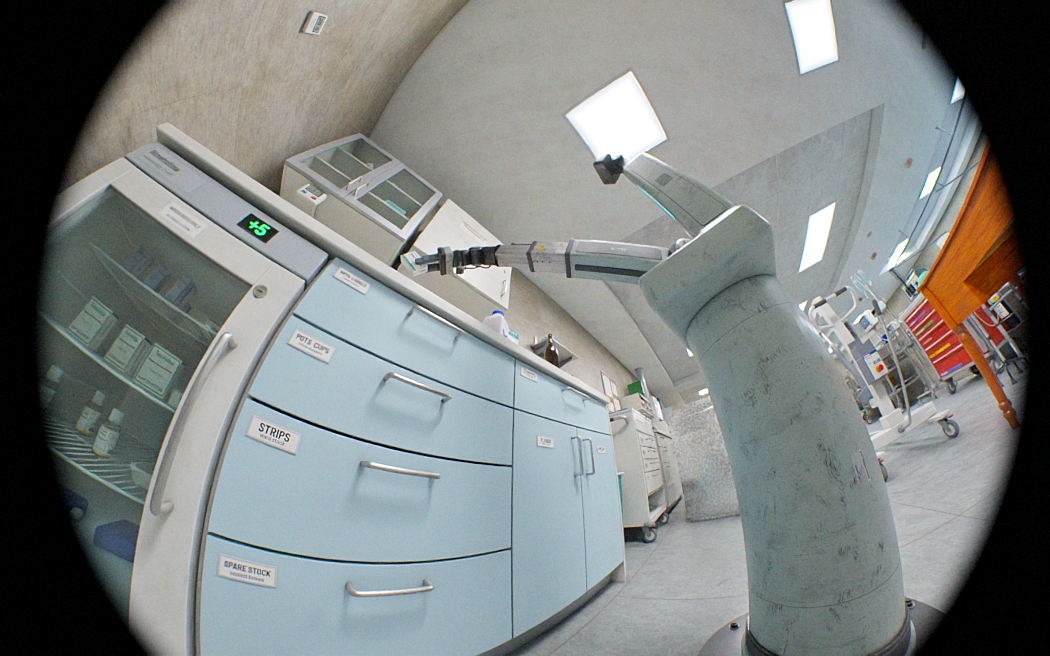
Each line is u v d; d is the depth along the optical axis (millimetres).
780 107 626
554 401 749
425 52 671
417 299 476
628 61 743
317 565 138
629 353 3626
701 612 266
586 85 917
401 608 175
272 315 222
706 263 311
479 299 1156
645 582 542
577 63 798
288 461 182
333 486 217
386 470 268
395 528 252
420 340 452
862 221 955
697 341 403
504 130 1186
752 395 256
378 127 1021
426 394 414
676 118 1001
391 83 738
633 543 1050
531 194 1599
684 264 347
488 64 802
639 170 554
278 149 421
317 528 168
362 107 722
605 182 805
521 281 2180
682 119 996
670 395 5598
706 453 1320
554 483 575
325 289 316
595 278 658
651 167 512
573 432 759
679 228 1908
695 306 382
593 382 2540
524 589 336
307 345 264
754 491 209
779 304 257
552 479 577
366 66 469
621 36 609
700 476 1278
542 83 921
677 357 4110
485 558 328
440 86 883
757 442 229
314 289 298
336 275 340
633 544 1031
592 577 489
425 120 1060
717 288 340
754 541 174
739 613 194
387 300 421
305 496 179
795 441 173
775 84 505
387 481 284
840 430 126
